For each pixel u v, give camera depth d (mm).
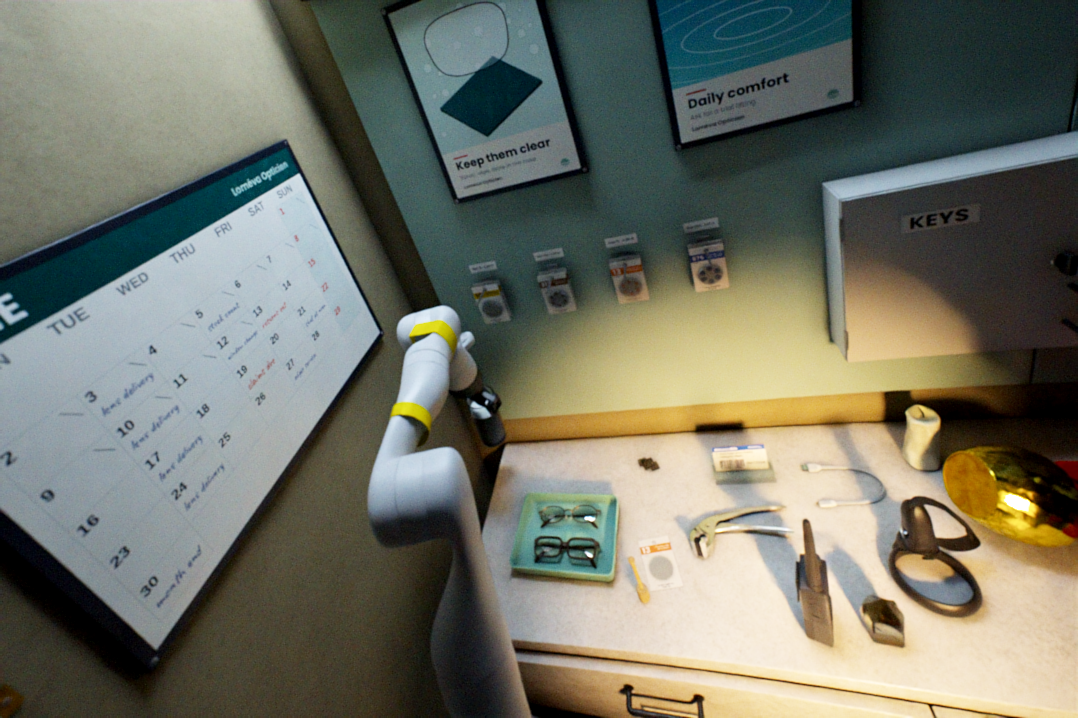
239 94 790
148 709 527
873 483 920
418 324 800
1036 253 721
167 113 665
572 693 886
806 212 839
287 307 785
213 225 685
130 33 639
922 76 714
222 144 740
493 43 815
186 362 612
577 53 801
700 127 805
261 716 638
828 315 918
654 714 786
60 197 531
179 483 578
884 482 916
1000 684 667
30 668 451
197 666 576
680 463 1084
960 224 723
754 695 751
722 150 822
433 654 550
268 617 668
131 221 582
